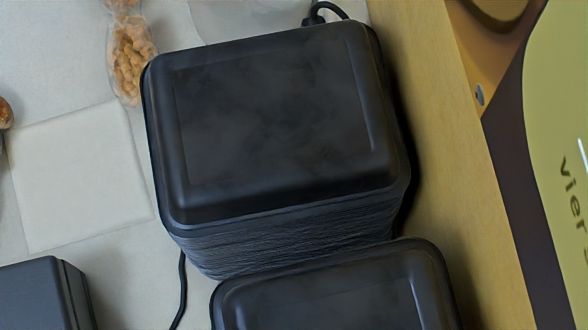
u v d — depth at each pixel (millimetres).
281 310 582
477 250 622
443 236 743
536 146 352
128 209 1021
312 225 792
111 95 1074
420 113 741
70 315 850
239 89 746
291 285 588
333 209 755
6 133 1051
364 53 760
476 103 456
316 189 724
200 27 1045
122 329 967
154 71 750
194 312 978
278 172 718
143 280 990
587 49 278
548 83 323
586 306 321
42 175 1033
